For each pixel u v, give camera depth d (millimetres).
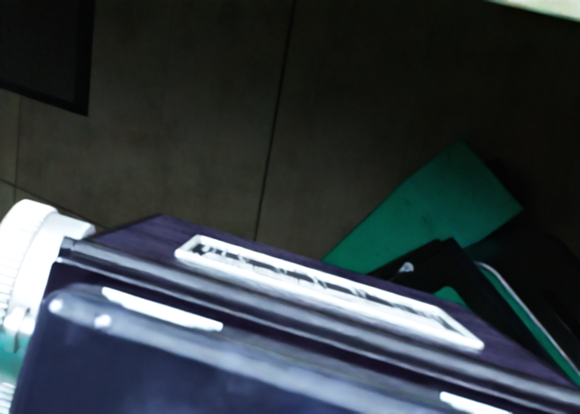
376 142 1178
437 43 1101
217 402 117
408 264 819
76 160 1507
